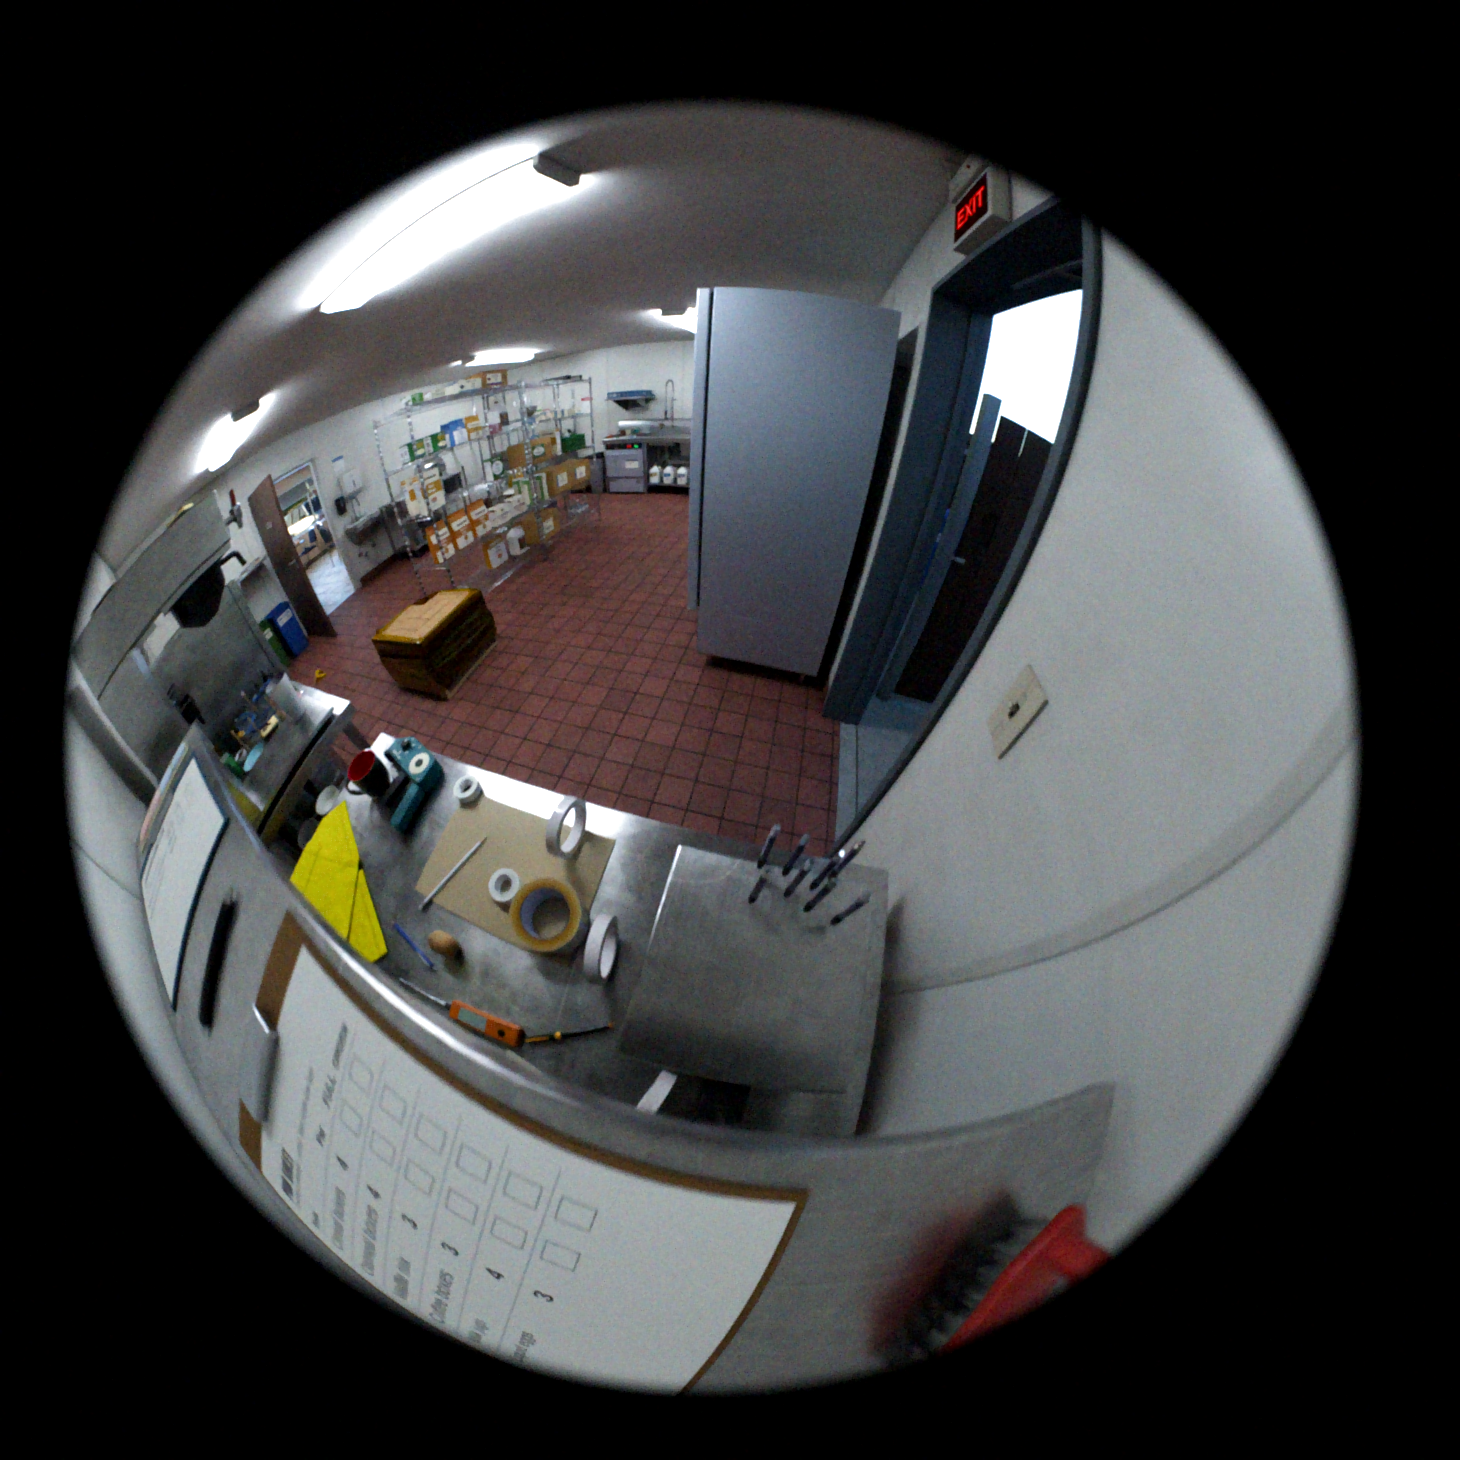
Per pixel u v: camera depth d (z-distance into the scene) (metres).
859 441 1.069
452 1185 0.052
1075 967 0.190
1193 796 0.112
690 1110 0.349
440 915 0.486
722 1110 0.299
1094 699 0.247
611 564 3.109
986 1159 0.066
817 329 0.739
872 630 1.538
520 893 0.485
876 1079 0.427
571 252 0.587
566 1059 0.381
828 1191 0.072
